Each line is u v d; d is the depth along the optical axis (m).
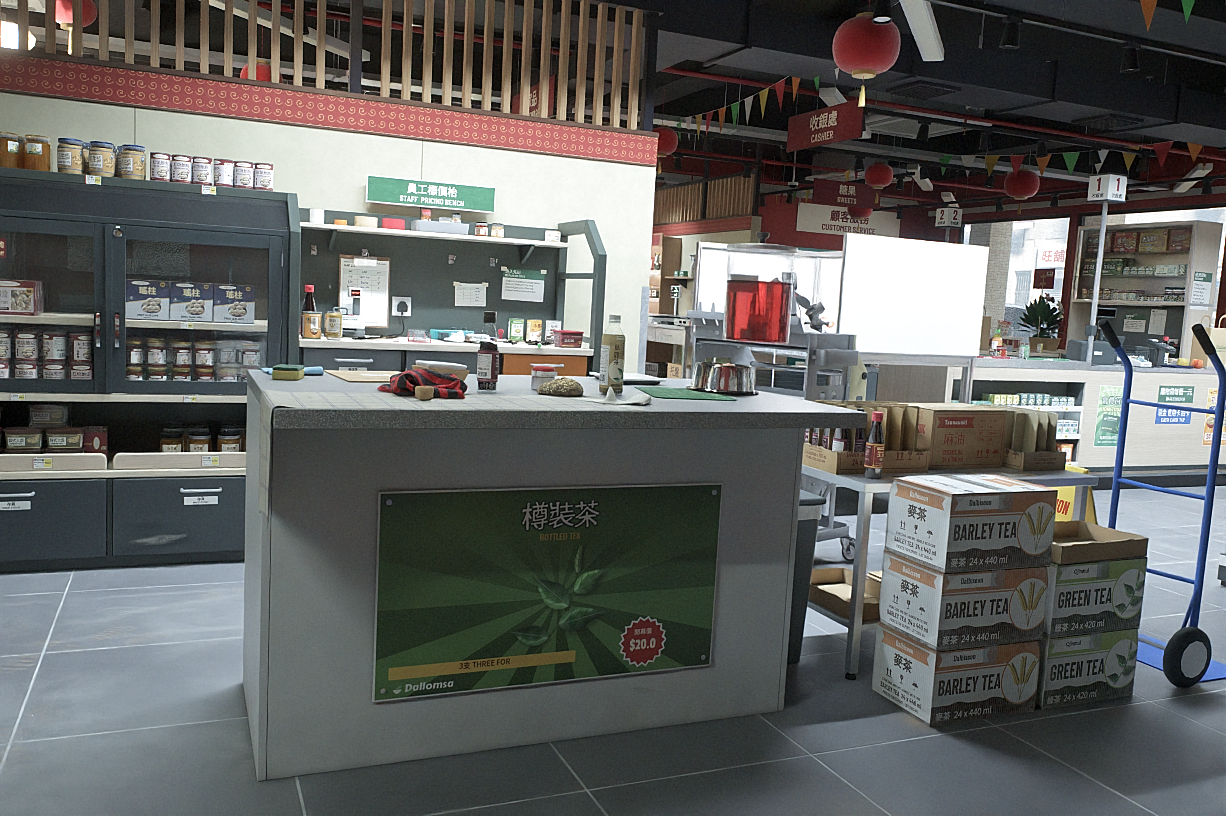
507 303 4.765
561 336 4.359
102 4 3.998
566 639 2.485
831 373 4.581
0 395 3.556
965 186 12.739
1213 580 4.520
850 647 3.041
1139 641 3.560
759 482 2.663
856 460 3.107
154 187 3.789
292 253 3.854
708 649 2.655
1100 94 6.853
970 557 2.710
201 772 2.259
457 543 2.341
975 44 7.695
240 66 7.613
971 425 3.337
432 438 2.294
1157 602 4.104
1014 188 10.053
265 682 2.212
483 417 2.064
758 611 2.713
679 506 2.566
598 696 2.549
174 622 3.226
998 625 2.780
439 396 2.228
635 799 2.245
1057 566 2.849
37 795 2.122
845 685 3.001
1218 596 4.250
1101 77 6.837
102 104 4.027
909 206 13.553
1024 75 6.569
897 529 2.859
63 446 3.690
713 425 2.283
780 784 2.353
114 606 3.349
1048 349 10.780
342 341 3.968
